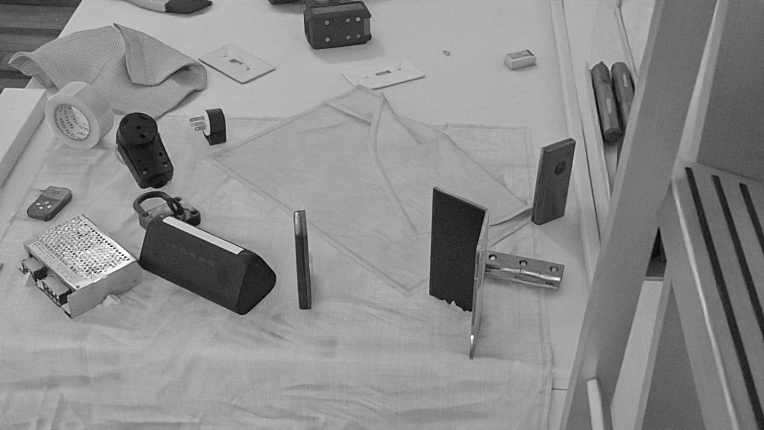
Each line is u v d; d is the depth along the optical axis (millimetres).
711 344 474
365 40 1826
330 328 1268
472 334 1200
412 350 1235
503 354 1229
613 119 1028
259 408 1275
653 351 690
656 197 573
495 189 1479
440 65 1776
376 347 1238
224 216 1443
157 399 1279
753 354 473
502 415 1256
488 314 1286
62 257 1314
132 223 1431
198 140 1593
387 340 1250
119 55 1730
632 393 1111
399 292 1319
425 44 1835
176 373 1251
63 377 1267
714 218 553
